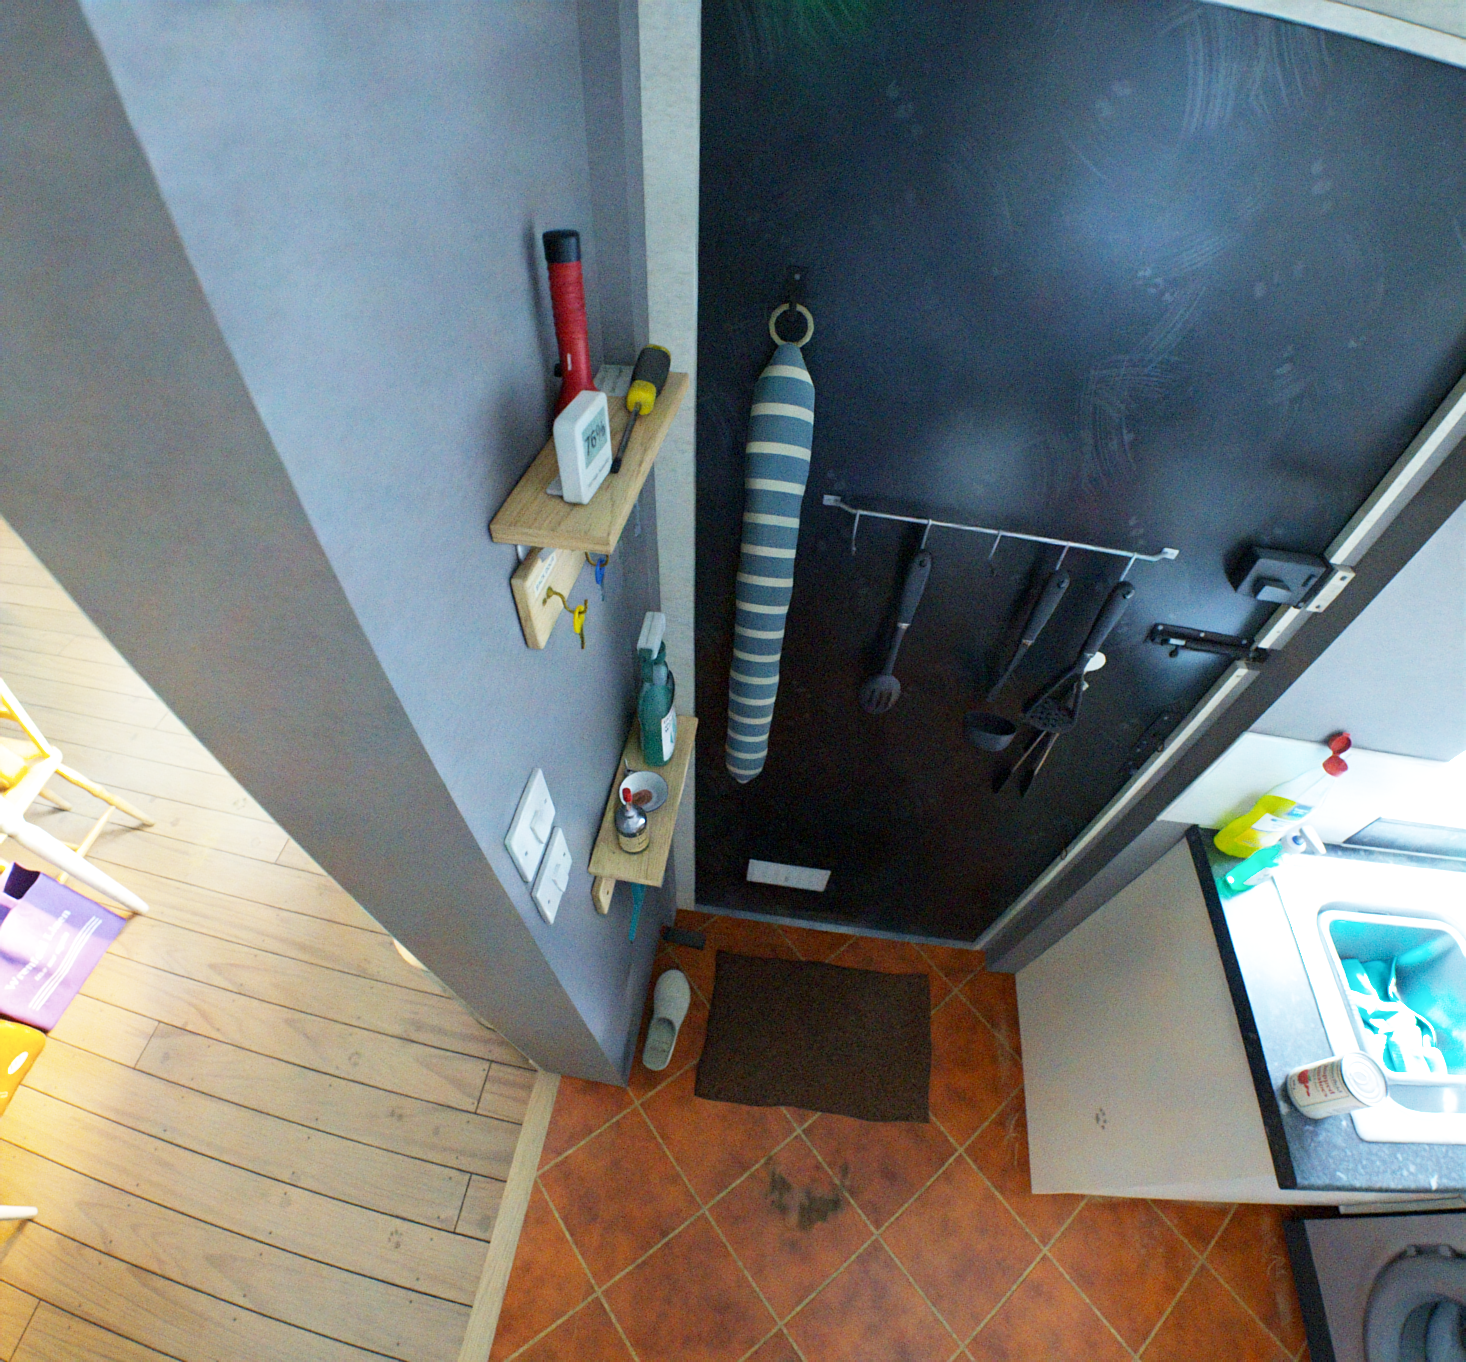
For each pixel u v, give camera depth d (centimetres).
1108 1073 124.2
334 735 42.3
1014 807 129.3
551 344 51.2
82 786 172.9
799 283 63.1
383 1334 120.5
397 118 27.3
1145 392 65.1
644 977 165.2
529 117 39.6
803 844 153.6
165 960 170.3
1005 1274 132.4
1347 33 38.5
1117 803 119.8
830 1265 134.1
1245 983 91.2
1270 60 42.1
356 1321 121.5
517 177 40.0
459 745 46.4
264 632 34.7
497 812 55.2
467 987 95.9
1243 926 97.5
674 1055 164.3
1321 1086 75.2
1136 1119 111.6
